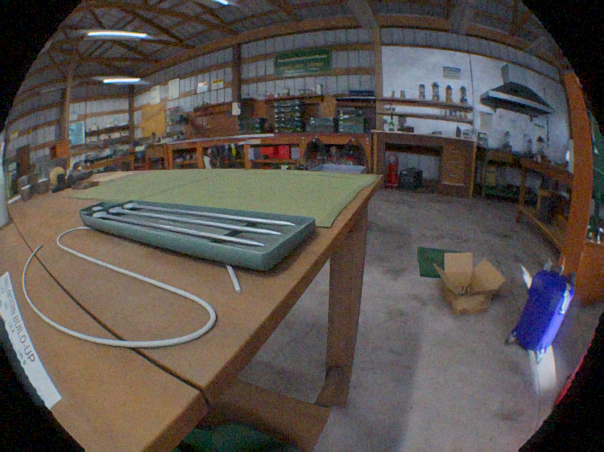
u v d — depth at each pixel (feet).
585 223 3.202
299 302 5.445
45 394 0.213
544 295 2.859
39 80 11.440
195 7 13.895
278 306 0.641
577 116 2.948
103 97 20.431
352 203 1.483
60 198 2.142
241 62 18.457
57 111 15.591
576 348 2.406
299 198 1.591
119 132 23.740
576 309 3.534
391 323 4.662
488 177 13.676
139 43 17.397
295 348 4.190
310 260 0.858
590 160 2.731
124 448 0.222
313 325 4.748
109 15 11.575
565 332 3.097
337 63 16.271
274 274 0.778
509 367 3.025
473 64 12.419
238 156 20.494
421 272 6.305
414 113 14.552
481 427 2.165
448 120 14.366
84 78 17.176
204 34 17.783
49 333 0.414
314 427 1.988
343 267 2.415
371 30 14.567
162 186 2.161
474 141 12.340
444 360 3.594
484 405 2.520
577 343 2.515
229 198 1.636
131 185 2.361
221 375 0.437
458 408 2.639
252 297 0.668
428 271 6.319
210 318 0.581
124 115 23.816
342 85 16.619
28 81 9.396
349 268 2.396
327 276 6.412
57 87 11.751
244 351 0.509
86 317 0.520
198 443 1.588
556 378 2.155
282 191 1.772
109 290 0.654
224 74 19.459
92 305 0.573
